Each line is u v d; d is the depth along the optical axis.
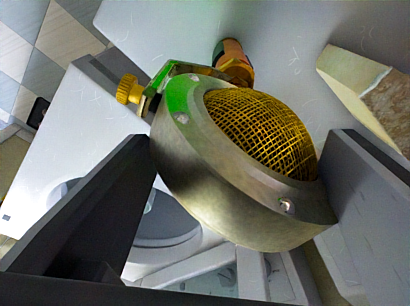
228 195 0.056
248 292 0.416
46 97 1.317
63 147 0.383
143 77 0.416
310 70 0.273
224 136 0.066
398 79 0.158
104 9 0.243
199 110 0.072
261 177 0.061
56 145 0.380
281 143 0.070
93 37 1.075
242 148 0.068
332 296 0.535
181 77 0.092
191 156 0.058
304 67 0.271
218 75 0.155
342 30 0.242
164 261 0.700
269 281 0.470
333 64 0.220
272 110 0.076
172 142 0.064
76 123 0.346
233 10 0.236
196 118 0.069
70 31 1.064
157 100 0.082
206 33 0.253
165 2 0.235
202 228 0.537
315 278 0.588
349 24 0.238
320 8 0.230
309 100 0.299
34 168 0.425
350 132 0.067
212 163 0.056
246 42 0.256
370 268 0.051
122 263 0.061
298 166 0.072
